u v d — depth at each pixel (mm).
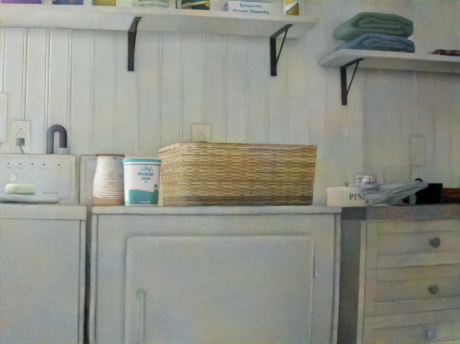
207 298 1857
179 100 2675
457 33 2783
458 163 2721
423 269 2074
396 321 2051
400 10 2774
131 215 1904
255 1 2593
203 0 2547
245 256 1875
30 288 1855
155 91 2673
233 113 2683
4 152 2616
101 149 2638
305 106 2703
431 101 2741
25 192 2018
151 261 1859
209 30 2653
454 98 2750
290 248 1885
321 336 1897
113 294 1878
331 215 1936
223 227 1914
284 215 1928
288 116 2695
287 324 1862
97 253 1889
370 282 2059
